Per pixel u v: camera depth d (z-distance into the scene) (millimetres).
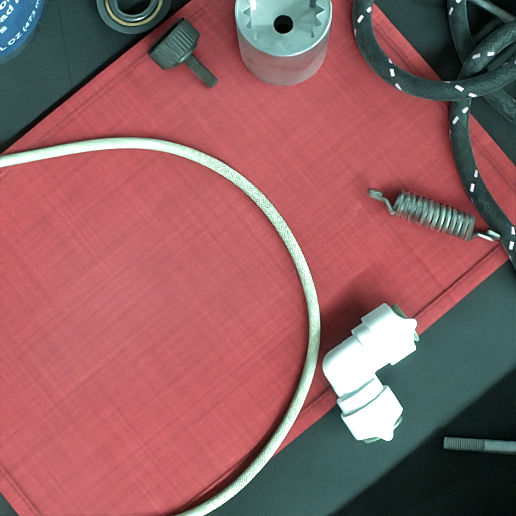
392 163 457
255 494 450
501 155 457
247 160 458
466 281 452
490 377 453
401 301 452
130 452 448
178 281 454
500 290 456
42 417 450
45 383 451
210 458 447
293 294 453
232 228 456
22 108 466
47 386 451
